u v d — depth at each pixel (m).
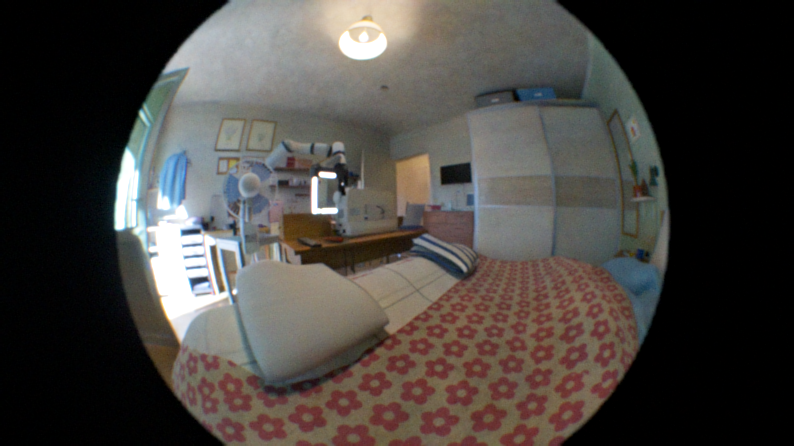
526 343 0.240
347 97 1.964
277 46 0.720
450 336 0.338
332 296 0.344
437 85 1.708
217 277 1.341
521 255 1.552
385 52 1.153
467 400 0.151
